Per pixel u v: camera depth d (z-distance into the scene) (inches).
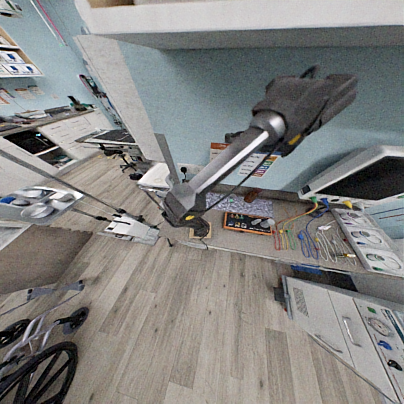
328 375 31.44
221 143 18.65
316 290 30.04
